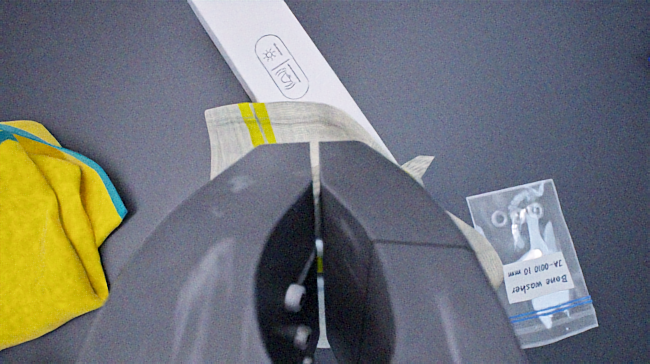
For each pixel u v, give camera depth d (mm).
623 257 228
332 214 90
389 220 75
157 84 244
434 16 250
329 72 169
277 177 92
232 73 245
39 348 222
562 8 251
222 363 53
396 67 245
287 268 88
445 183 235
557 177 235
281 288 86
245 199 83
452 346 54
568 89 243
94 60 247
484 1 252
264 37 172
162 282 63
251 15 174
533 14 250
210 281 63
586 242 229
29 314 206
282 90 169
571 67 245
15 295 209
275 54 171
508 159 237
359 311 91
